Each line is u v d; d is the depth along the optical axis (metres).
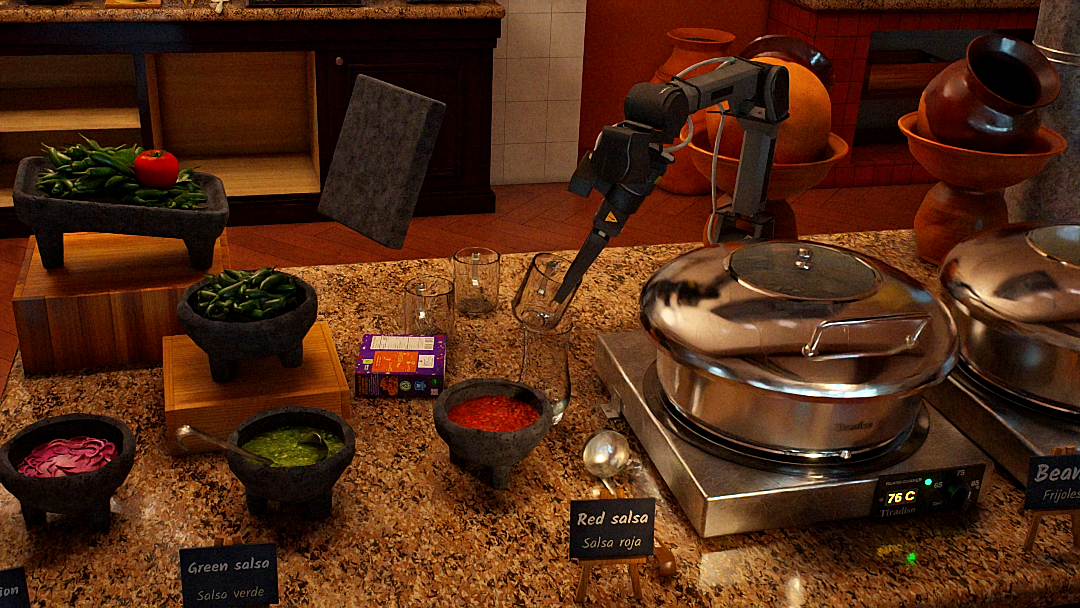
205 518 1.382
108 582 1.268
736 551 1.367
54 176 1.663
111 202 1.687
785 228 2.055
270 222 4.745
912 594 1.308
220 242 1.866
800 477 1.392
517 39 5.060
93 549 1.319
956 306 1.600
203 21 4.330
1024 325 1.501
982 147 2.075
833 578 1.327
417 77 4.669
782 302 1.401
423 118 1.803
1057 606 1.428
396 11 4.488
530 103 5.201
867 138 5.870
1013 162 2.043
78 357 1.699
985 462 1.442
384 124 1.867
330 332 1.850
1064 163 2.236
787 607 1.277
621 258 2.186
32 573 1.276
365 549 1.340
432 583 1.289
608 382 1.683
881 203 5.318
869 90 5.421
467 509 1.422
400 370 1.665
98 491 1.310
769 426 1.394
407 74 4.653
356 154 1.908
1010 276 1.556
